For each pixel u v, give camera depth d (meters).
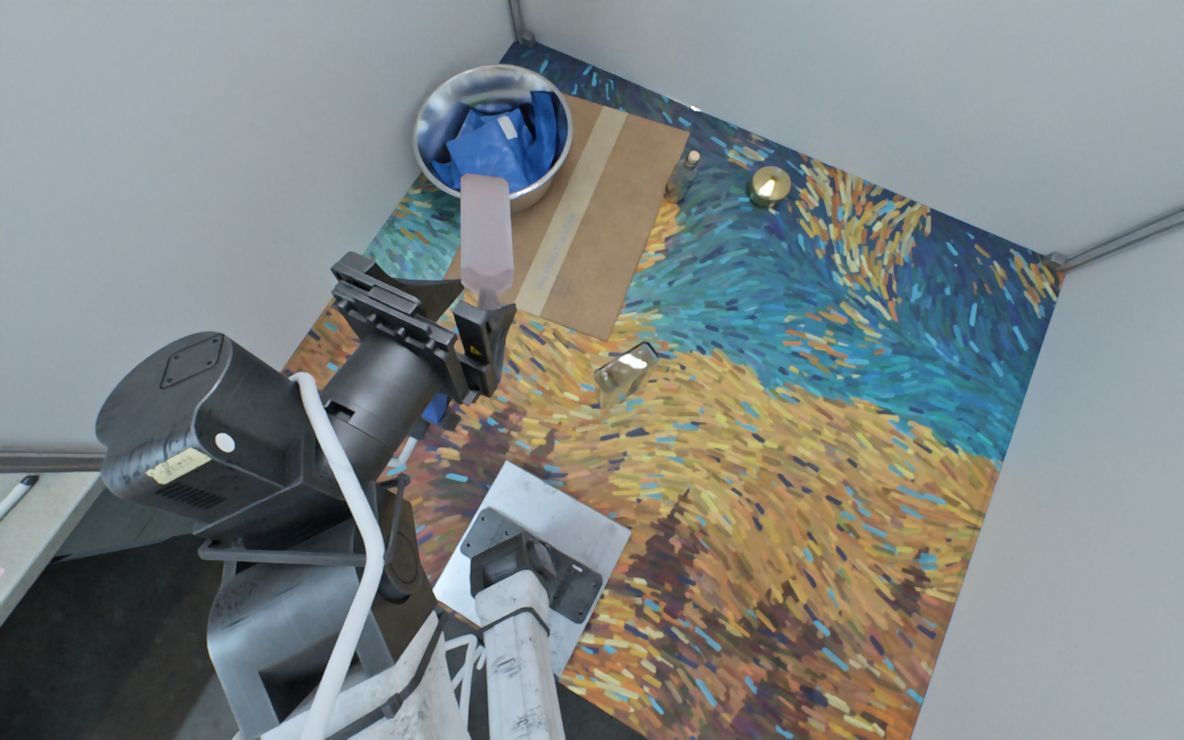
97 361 0.443
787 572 0.589
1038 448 0.573
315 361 0.672
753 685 0.560
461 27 0.671
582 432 0.638
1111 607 0.421
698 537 0.602
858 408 0.636
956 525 0.597
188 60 0.395
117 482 0.150
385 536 0.199
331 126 0.553
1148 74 0.446
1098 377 0.545
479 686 1.285
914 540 0.594
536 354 0.666
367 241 0.706
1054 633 0.454
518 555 0.449
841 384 0.644
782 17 0.565
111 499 0.758
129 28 0.352
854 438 0.626
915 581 0.583
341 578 0.177
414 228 0.720
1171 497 0.419
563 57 0.790
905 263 0.685
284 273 0.593
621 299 0.678
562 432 0.639
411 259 0.707
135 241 0.423
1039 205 0.617
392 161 0.673
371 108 0.594
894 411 0.634
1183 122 0.466
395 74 0.603
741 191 0.720
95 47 0.340
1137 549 0.424
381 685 0.173
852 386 0.643
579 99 0.764
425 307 0.328
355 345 0.677
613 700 0.560
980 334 0.656
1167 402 0.461
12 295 0.364
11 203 0.339
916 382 0.642
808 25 0.559
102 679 1.314
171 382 0.170
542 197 0.722
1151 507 0.430
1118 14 0.420
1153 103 0.464
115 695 1.303
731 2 0.579
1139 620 0.397
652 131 0.745
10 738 1.285
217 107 0.432
